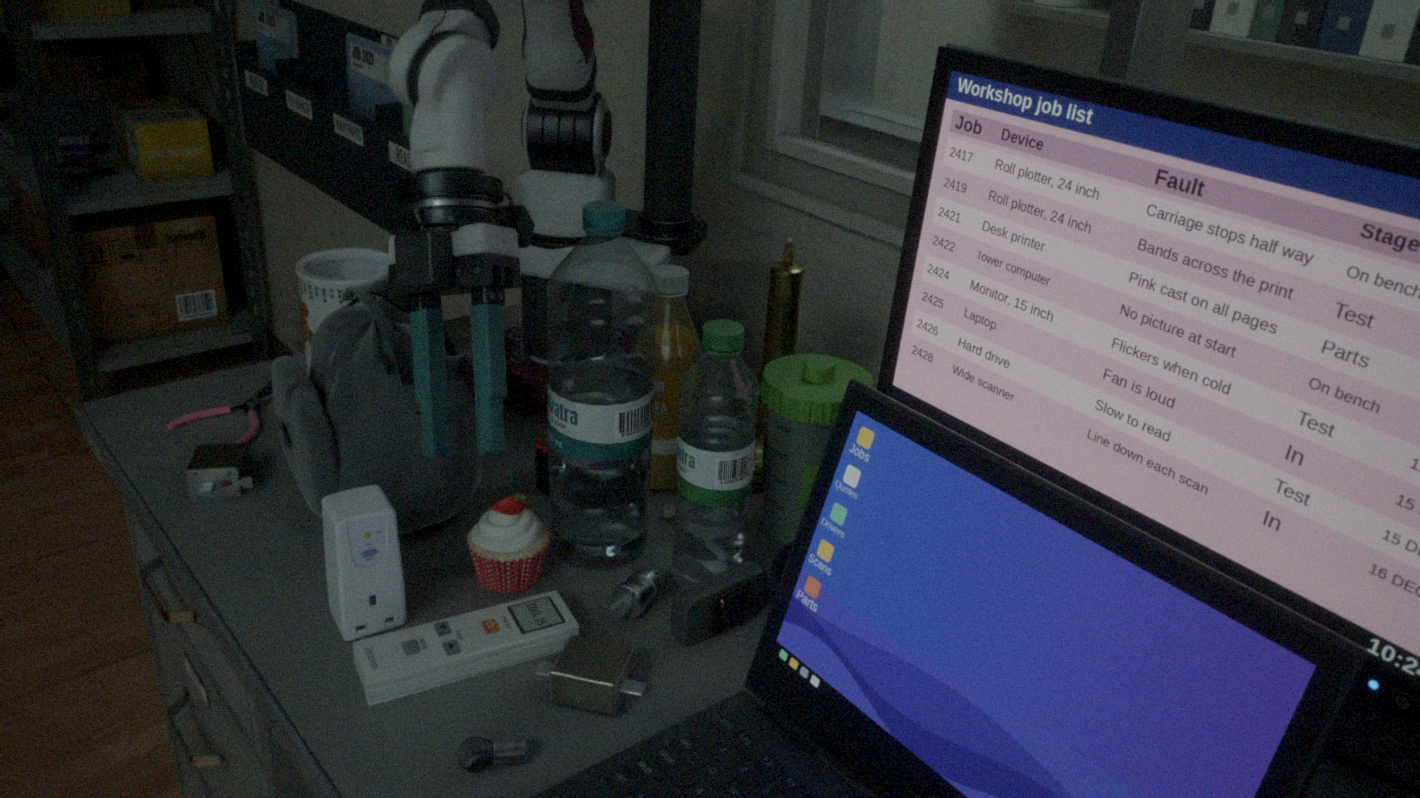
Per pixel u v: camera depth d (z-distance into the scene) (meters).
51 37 2.345
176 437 1.109
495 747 0.734
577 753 0.757
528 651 0.834
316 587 0.904
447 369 0.948
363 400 0.935
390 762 0.739
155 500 1.004
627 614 0.890
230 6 2.613
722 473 0.889
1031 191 0.748
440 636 0.826
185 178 2.690
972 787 0.656
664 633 0.878
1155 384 0.698
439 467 0.930
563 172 1.144
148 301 2.740
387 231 2.053
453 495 0.951
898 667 0.701
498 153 1.803
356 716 0.775
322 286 1.169
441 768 0.737
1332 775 0.782
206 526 0.972
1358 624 0.624
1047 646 0.627
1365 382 0.601
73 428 2.603
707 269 1.453
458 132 0.723
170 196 2.613
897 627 0.704
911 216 0.831
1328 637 0.524
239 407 1.162
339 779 0.723
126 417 1.139
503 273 0.725
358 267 1.267
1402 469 0.593
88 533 2.228
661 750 0.739
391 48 1.994
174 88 3.118
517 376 1.187
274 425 1.143
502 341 0.734
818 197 1.249
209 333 2.820
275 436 1.123
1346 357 0.607
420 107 0.729
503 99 1.752
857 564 0.731
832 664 0.740
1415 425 0.585
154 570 1.091
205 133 2.683
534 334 1.202
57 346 2.995
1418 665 0.602
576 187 1.141
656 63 1.110
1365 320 0.596
